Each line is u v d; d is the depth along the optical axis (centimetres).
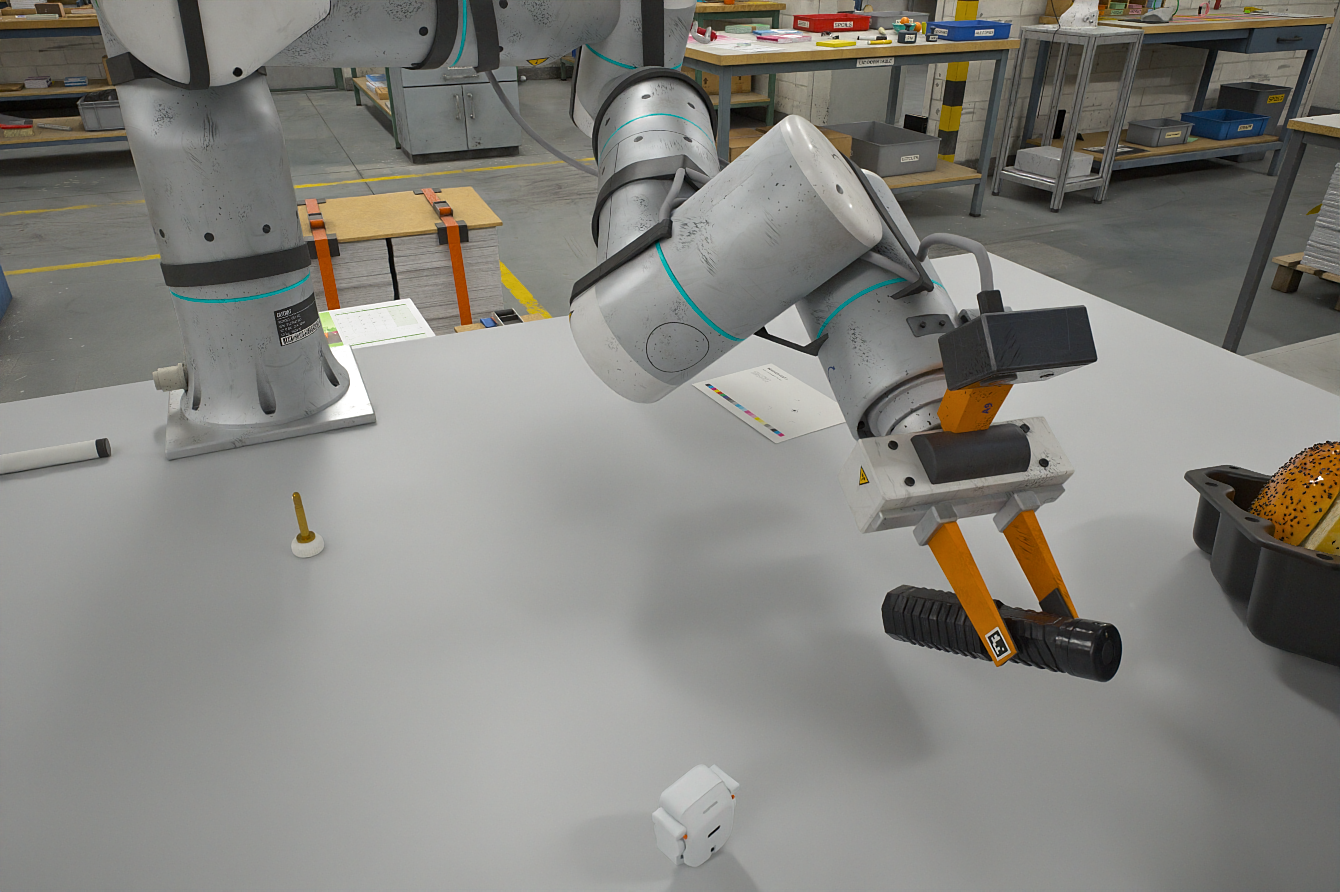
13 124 564.1
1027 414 90.6
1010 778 51.7
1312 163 582.8
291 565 68.9
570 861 47.1
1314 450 62.4
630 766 52.4
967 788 51.1
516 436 86.5
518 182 535.5
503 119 584.0
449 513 75.1
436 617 63.7
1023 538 55.2
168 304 360.8
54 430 87.3
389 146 623.5
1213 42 510.2
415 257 277.3
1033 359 47.8
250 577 67.6
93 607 64.6
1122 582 67.3
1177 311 356.1
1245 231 450.9
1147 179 544.6
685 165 67.5
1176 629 62.8
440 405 92.1
